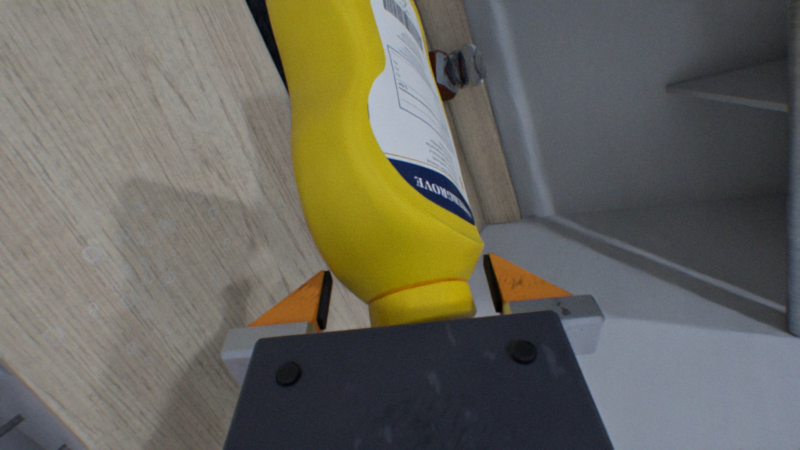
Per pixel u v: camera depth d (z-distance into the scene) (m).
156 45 0.325
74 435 0.276
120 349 0.291
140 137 0.311
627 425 0.364
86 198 0.281
